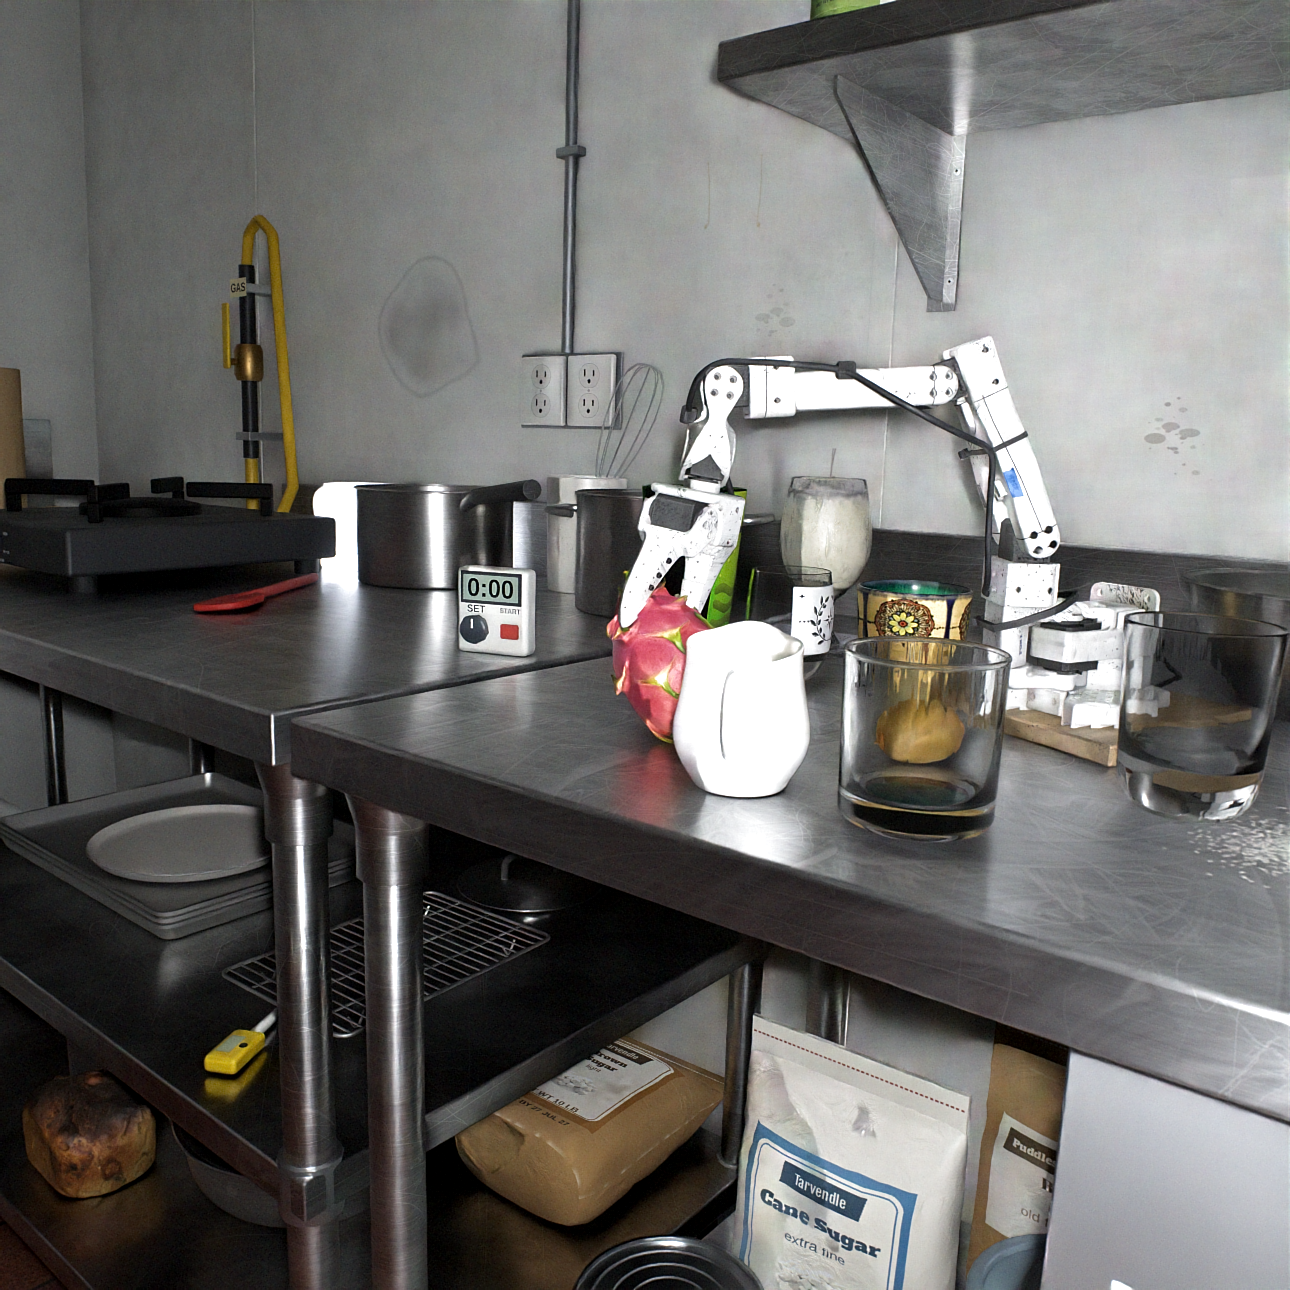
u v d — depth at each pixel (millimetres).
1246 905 475
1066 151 1087
